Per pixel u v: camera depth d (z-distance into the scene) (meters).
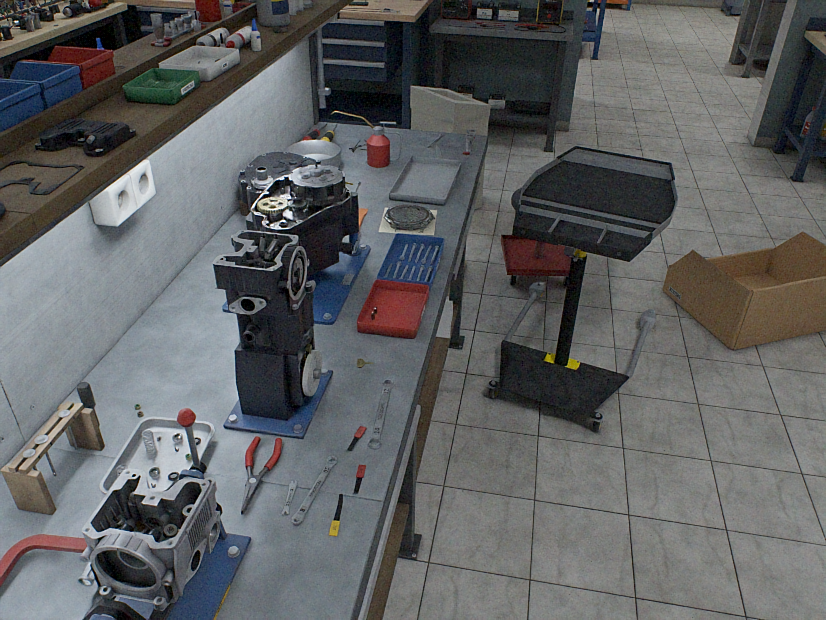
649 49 7.246
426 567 2.059
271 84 2.116
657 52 7.150
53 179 1.023
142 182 1.415
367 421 1.274
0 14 4.065
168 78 1.413
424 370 1.436
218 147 1.813
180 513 0.900
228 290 1.132
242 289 1.116
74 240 1.277
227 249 1.789
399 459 1.227
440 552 2.103
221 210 1.875
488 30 4.428
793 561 2.101
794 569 2.078
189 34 1.768
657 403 2.680
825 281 2.910
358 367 1.402
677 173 4.546
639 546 2.135
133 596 0.866
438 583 2.015
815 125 4.271
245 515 1.094
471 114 3.672
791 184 4.435
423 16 4.806
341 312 1.563
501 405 2.653
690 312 3.176
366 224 1.919
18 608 0.956
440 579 2.026
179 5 4.399
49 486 1.134
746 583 2.035
